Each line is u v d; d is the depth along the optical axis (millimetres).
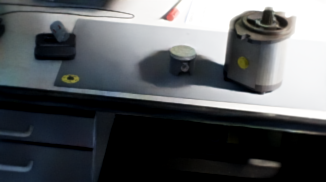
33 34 2143
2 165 2026
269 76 1939
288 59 2112
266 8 1909
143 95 1930
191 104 1911
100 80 1970
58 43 2082
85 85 1947
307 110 1920
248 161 2790
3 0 2296
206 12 2310
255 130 2892
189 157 2789
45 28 2175
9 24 2181
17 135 1980
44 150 2036
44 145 2032
